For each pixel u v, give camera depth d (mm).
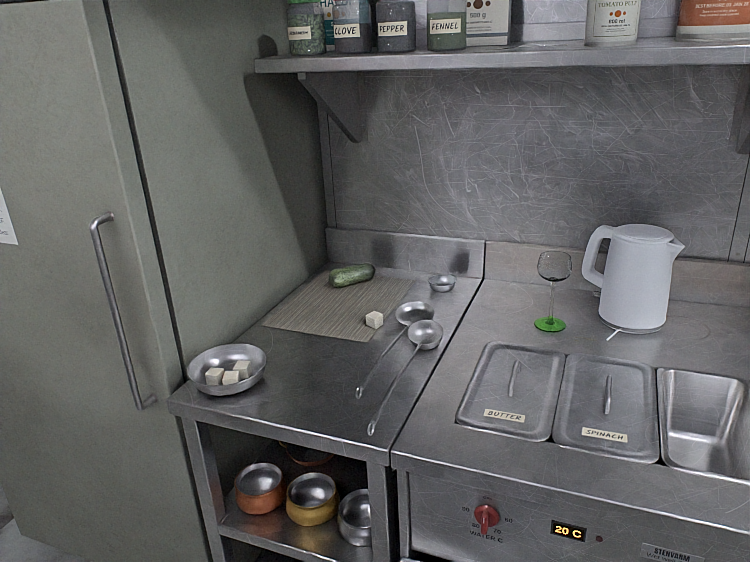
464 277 1713
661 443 1026
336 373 1286
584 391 1179
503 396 1177
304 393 1224
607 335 1373
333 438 1091
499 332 1413
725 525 864
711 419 1227
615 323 1385
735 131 1344
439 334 1379
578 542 1019
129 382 1233
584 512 942
